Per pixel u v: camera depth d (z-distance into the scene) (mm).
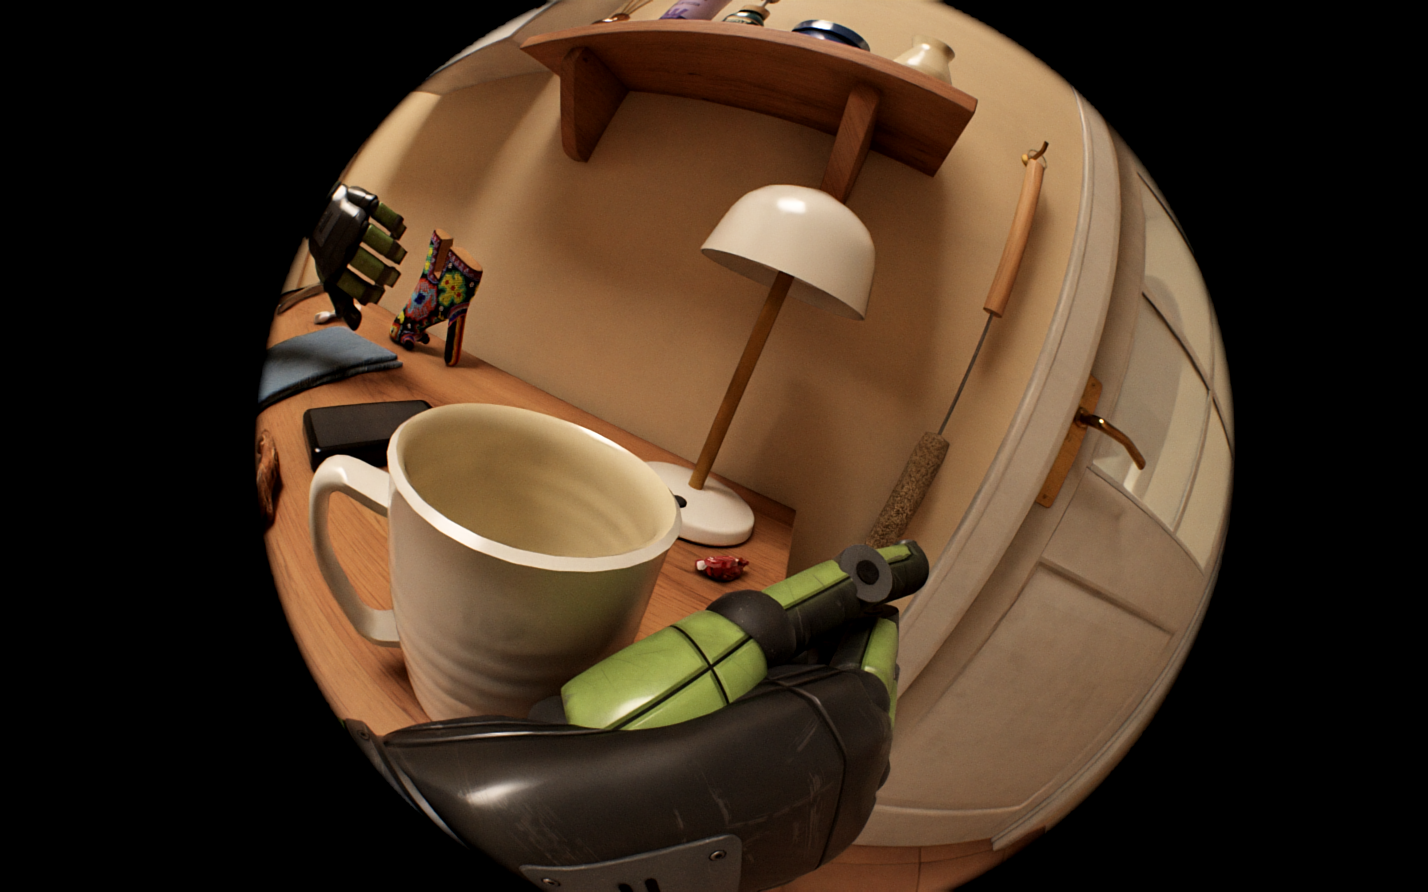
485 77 377
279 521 101
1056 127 312
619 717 61
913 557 120
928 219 384
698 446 470
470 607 74
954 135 267
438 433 108
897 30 317
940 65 249
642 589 101
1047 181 342
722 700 69
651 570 101
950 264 391
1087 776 521
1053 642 540
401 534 74
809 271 247
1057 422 393
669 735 59
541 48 257
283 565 85
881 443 440
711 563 265
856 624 118
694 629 82
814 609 96
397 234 244
